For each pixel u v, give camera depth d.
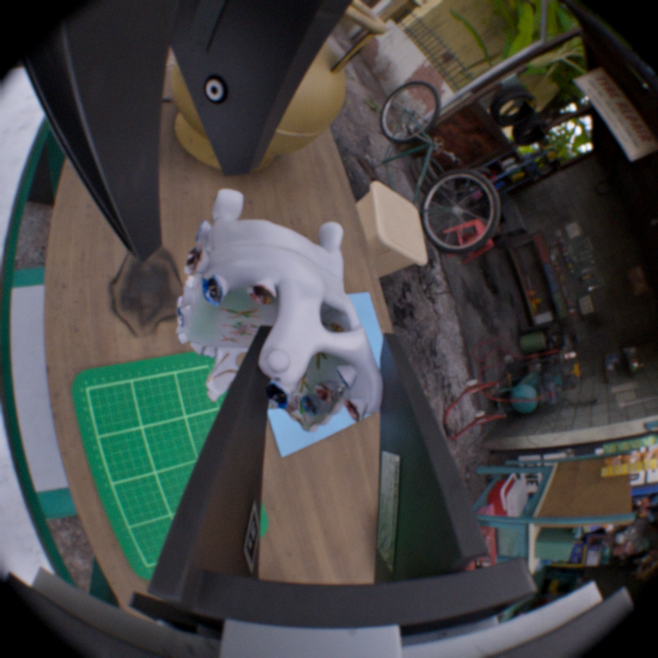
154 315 0.294
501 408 2.839
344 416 0.419
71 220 0.245
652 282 2.687
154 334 0.290
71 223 0.244
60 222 0.235
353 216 0.561
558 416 2.307
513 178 3.493
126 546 0.201
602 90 1.238
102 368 0.243
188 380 0.300
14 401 0.181
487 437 2.555
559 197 4.000
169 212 0.330
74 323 0.234
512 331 3.903
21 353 0.539
